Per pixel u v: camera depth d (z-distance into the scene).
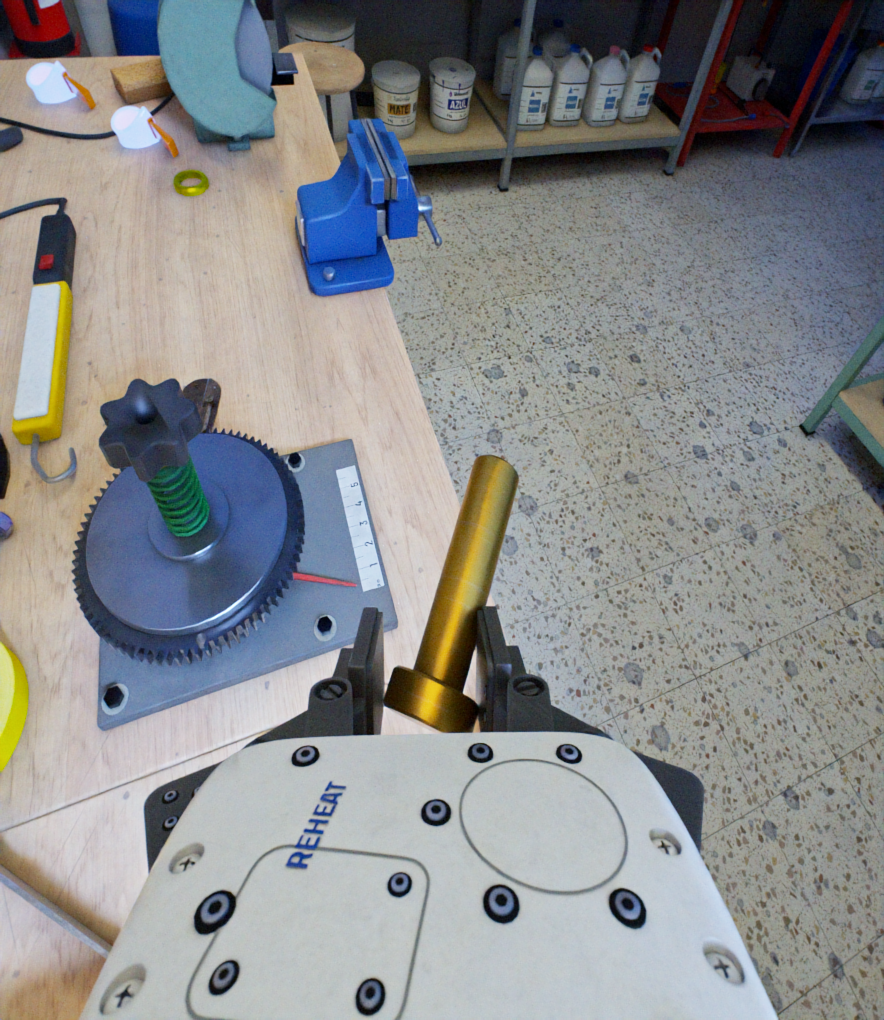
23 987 0.351
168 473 0.391
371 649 0.160
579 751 0.107
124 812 0.408
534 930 0.070
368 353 0.695
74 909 0.375
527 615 1.558
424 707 0.167
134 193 0.815
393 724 0.465
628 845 0.085
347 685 0.145
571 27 2.788
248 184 0.864
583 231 2.664
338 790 0.095
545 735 0.114
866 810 1.389
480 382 2.025
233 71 0.788
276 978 0.064
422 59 2.817
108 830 0.401
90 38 2.284
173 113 0.952
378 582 0.518
